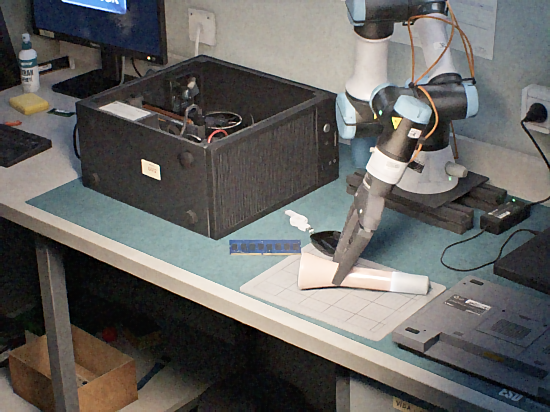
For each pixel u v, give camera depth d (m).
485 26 2.619
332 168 2.730
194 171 2.490
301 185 2.672
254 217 2.582
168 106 2.861
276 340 3.373
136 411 3.158
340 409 2.282
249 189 2.553
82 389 3.054
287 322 2.244
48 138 2.999
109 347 3.215
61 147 2.950
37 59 3.505
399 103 2.200
